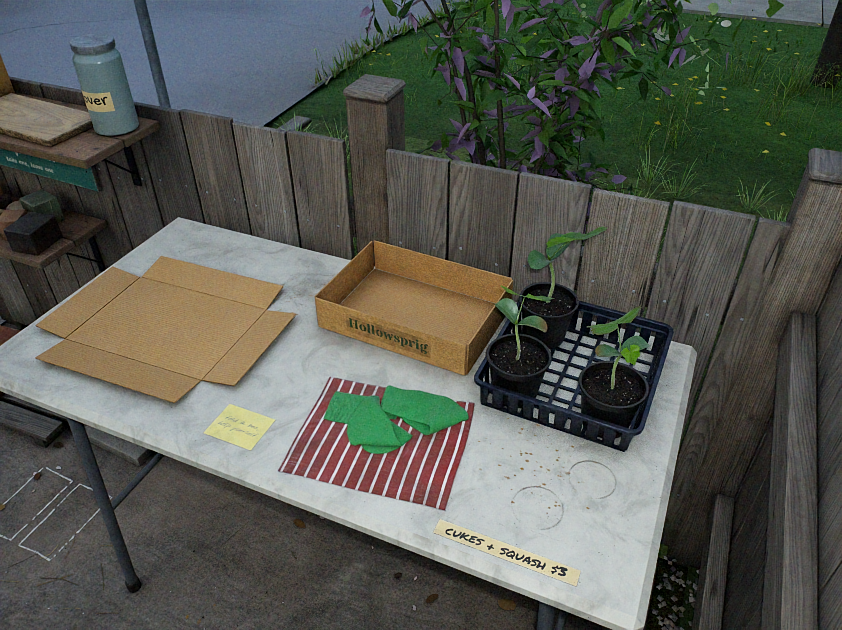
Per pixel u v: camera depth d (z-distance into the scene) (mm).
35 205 1812
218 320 1319
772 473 1042
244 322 1314
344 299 1373
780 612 803
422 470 1040
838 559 784
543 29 2193
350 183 3357
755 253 1208
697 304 1311
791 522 892
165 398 1143
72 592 1685
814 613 796
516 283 1455
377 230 1546
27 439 2067
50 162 1830
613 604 874
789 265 1190
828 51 4827
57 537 1805
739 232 1198
